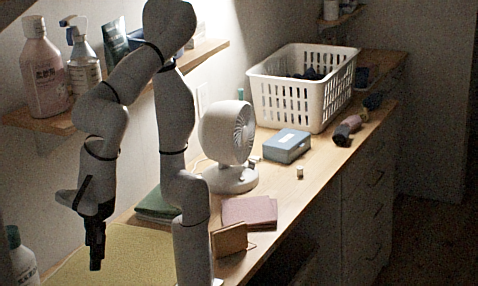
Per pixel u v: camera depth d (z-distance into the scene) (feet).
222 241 6.112
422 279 10.287
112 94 4.249
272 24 9.484
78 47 5.678
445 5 10.984
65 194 4.225
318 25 10.908
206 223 5.406
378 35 11.708
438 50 11.313
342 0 11.703
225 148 7.000
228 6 8.341
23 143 5.730
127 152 6.994
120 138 4.152
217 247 6.107
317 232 8.430
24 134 5.724
